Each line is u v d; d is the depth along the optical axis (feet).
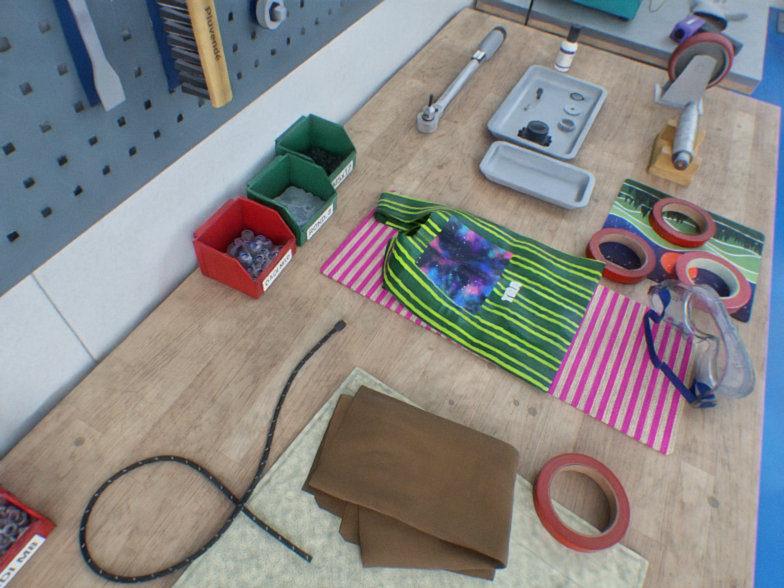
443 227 2.699
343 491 1.860
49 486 1.864
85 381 2.119
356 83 3.390
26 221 1.611
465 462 1.960
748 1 5.104
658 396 2.286
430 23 4.125
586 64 4.071
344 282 2.527
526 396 2.246
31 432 1.976
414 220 2.789
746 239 2.971
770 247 2.958
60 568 1.713
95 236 1.951
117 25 1.607
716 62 3.580
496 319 2.446
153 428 2.024
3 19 1.313
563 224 2.930
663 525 1.961
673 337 2.491
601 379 2.314
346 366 2.262
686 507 2.010
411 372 2.271
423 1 3.811
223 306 2.399
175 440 2.003
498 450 1.979
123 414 2.048
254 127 2.574
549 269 2.674
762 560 4.735
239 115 2.425
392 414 2.052
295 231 2.576
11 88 1.402
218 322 2.344
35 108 1.485
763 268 2.849
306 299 2.463
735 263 2.844
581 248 2.825
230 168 2.538
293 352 2.283
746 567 1.895
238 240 2.564
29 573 1.697
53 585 1.683
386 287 2.471
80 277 1.970
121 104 1.745
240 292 2.456
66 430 1.991
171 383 2.145
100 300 2.118
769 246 2.962
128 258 2.162
